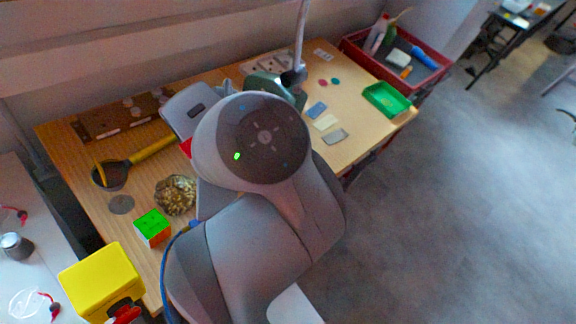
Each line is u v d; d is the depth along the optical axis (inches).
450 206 85.53
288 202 9.30
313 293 61.43
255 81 31.62
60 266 26.31
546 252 83.79
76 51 29.93
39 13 27.29
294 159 8.63
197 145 9.79
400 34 68.14
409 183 87.12
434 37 68.20
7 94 28.35
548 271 79.86
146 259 26.15
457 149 102.49
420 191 86.24
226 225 10.05
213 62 46.89
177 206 28.70
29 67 28.05
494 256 78.51
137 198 29.28
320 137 40.70
